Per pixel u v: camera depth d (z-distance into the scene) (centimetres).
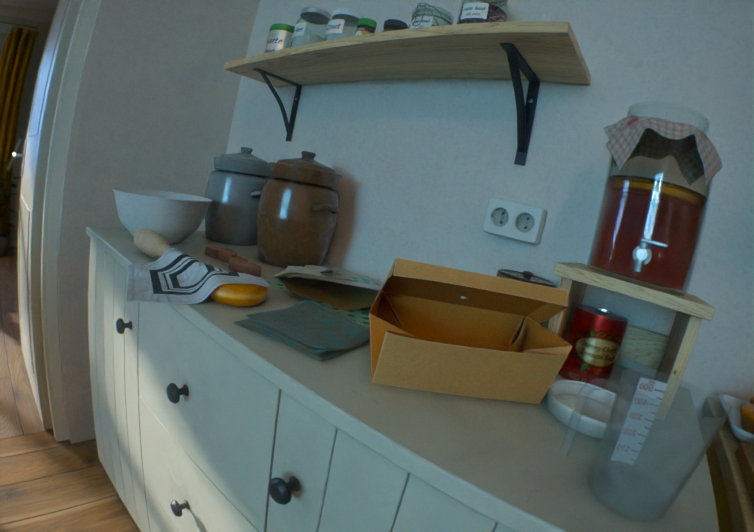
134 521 99.9
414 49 74.3
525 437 37.7
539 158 77.1
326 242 99.3
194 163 138.5
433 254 93.5
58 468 107.6
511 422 40.5
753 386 52.0
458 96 87.5
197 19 119.9
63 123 99.8
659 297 44.8
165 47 115.1
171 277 67.6
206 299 60.9
